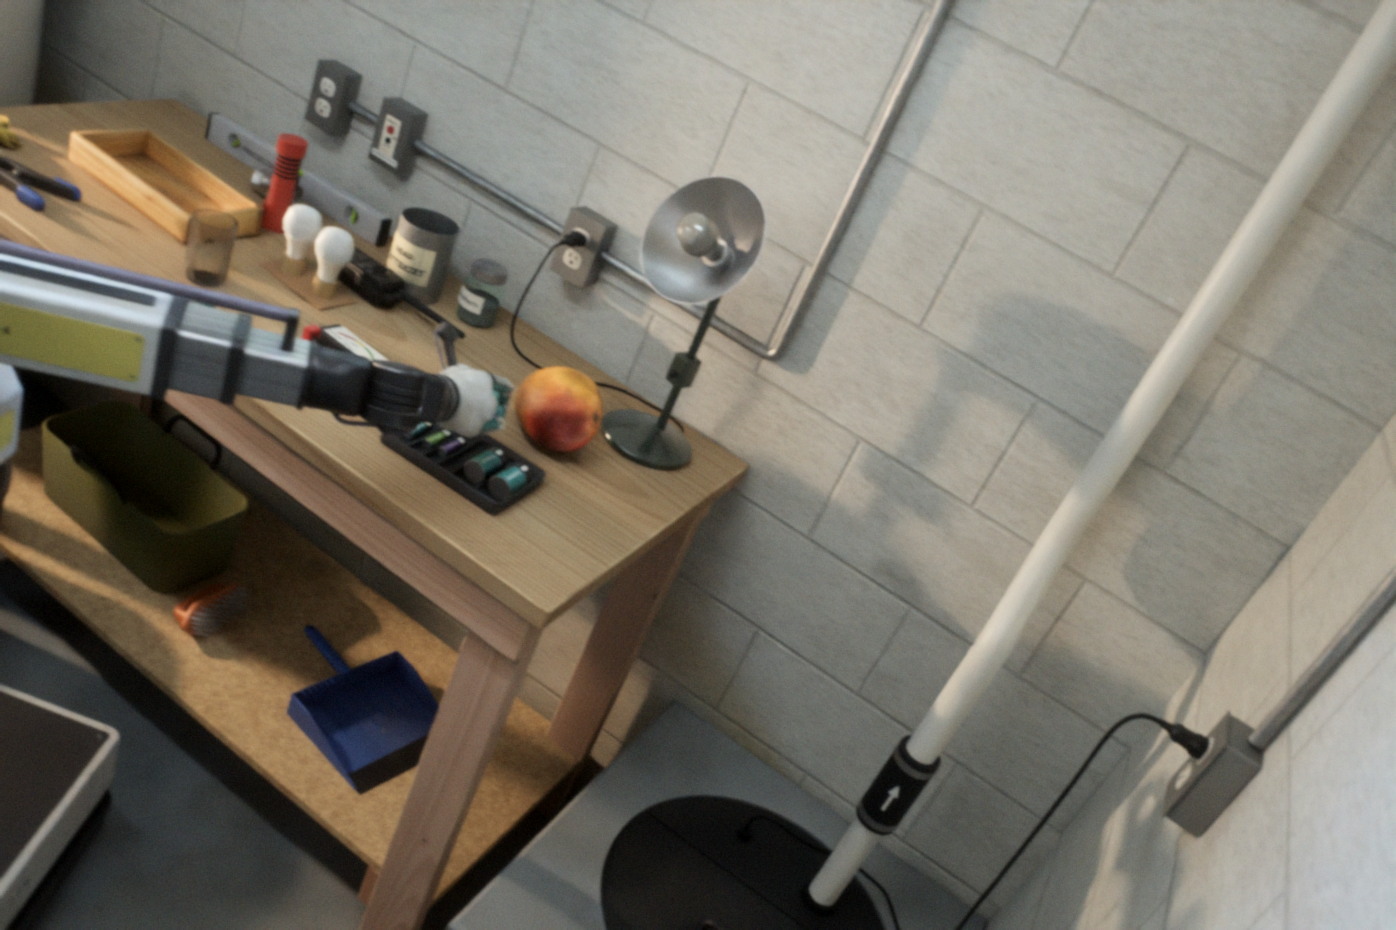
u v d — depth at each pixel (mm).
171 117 2172
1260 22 1392
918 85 1610
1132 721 1751
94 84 2371
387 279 1856
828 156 1702
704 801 1956
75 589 2059
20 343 1181
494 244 2026
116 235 1733
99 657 2182
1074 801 1838
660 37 1765
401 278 1876
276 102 2156
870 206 1696
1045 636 1776
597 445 1769
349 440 1530
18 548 2084
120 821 1919
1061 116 1535
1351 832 862
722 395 1909
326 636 2212
